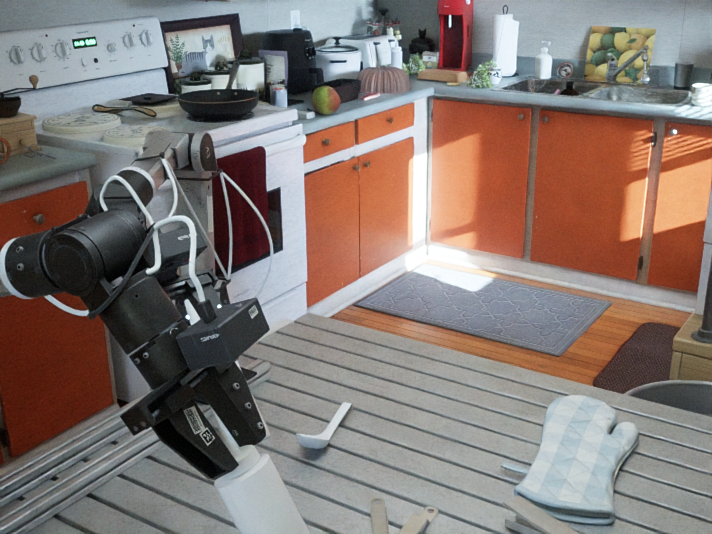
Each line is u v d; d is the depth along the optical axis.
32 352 2.527
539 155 3.850
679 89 3.834
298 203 3.214
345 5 4.458
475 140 3.999
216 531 1.195
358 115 3.512
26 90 2.954
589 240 3.842
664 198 3.606
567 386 1.567
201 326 0.726
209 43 3.666
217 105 2.912
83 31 3.082
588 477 1.258
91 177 2.699
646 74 3.773
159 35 3.368
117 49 3.168
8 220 2.377
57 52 2.986
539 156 3.852
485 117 3.937
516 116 3.854
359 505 1.246
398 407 1.503
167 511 1.238
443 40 4.399
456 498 1.259
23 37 2.889
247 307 0.744
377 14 4.716
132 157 2.570
